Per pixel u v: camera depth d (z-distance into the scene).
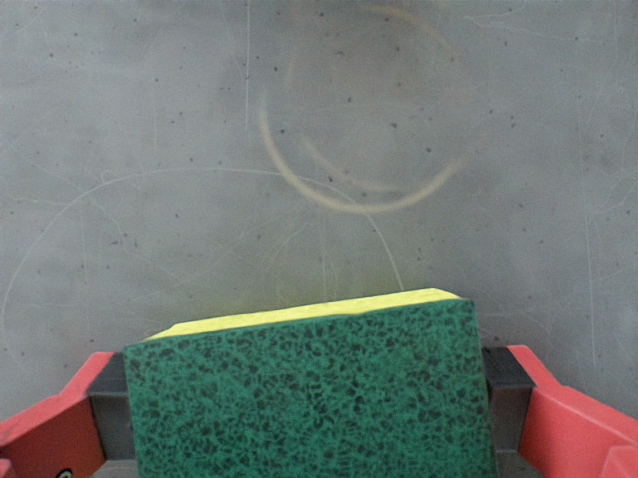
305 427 0.077
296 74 0.113
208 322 0.100
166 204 0.111
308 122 0.112
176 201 0.111
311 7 0.114
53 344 0.109
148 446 0.078
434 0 0.115
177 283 0.110
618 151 0.113
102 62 0.113
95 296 0.110
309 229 0.111
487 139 0.113
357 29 0.114
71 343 0.109
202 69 0.113
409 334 0.077
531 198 0.112
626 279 0.111
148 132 0.112
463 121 0.113
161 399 0.078
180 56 0.113
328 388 0.077
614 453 0.065
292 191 0.111
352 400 0.077
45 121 0.112
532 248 0.111
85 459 0.082
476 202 0.112
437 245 0.111
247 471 0.077
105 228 0.110
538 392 0.081
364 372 0.077
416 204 0.111
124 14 0.114
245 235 0.111
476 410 0.076
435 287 0.110
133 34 0.113
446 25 0.114
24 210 0.111
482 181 0.112
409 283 0.110
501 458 0.108
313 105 0.113
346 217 0.111
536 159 0.112
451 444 0.076
